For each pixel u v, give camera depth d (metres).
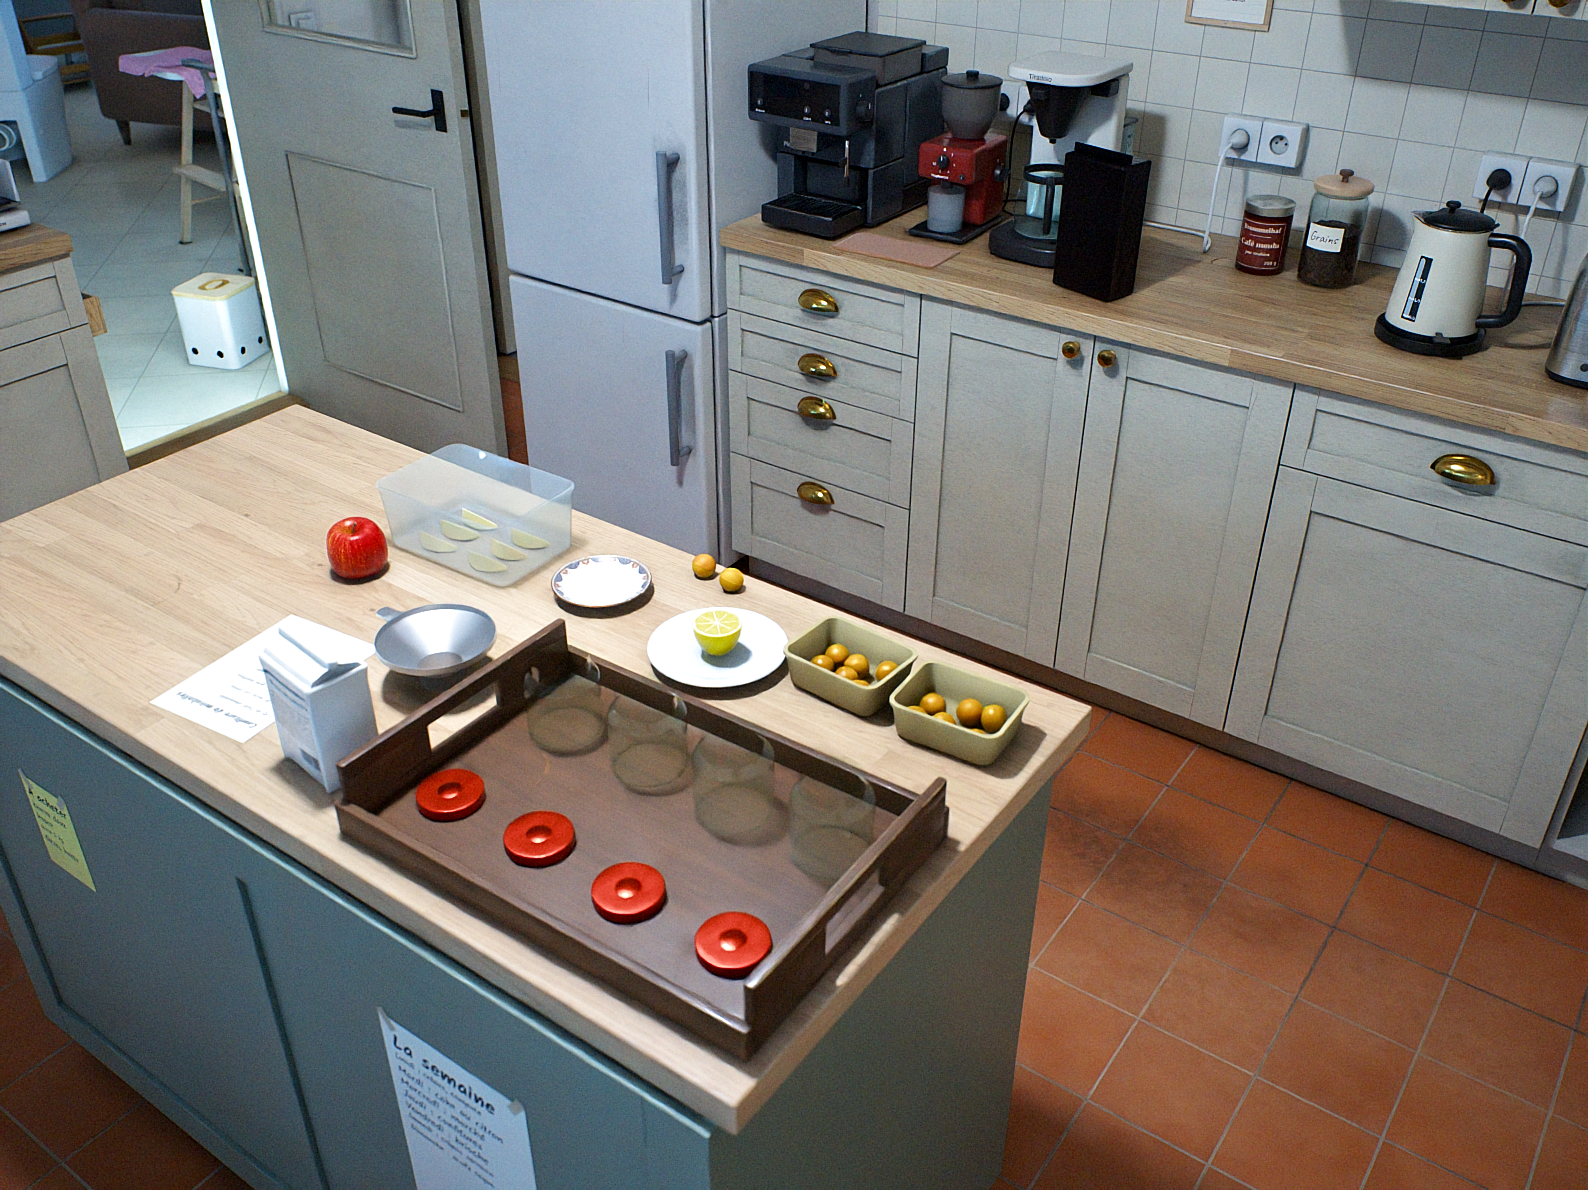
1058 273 2.700
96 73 6.854
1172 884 2.610
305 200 3.917
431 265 3.720
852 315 2.942
